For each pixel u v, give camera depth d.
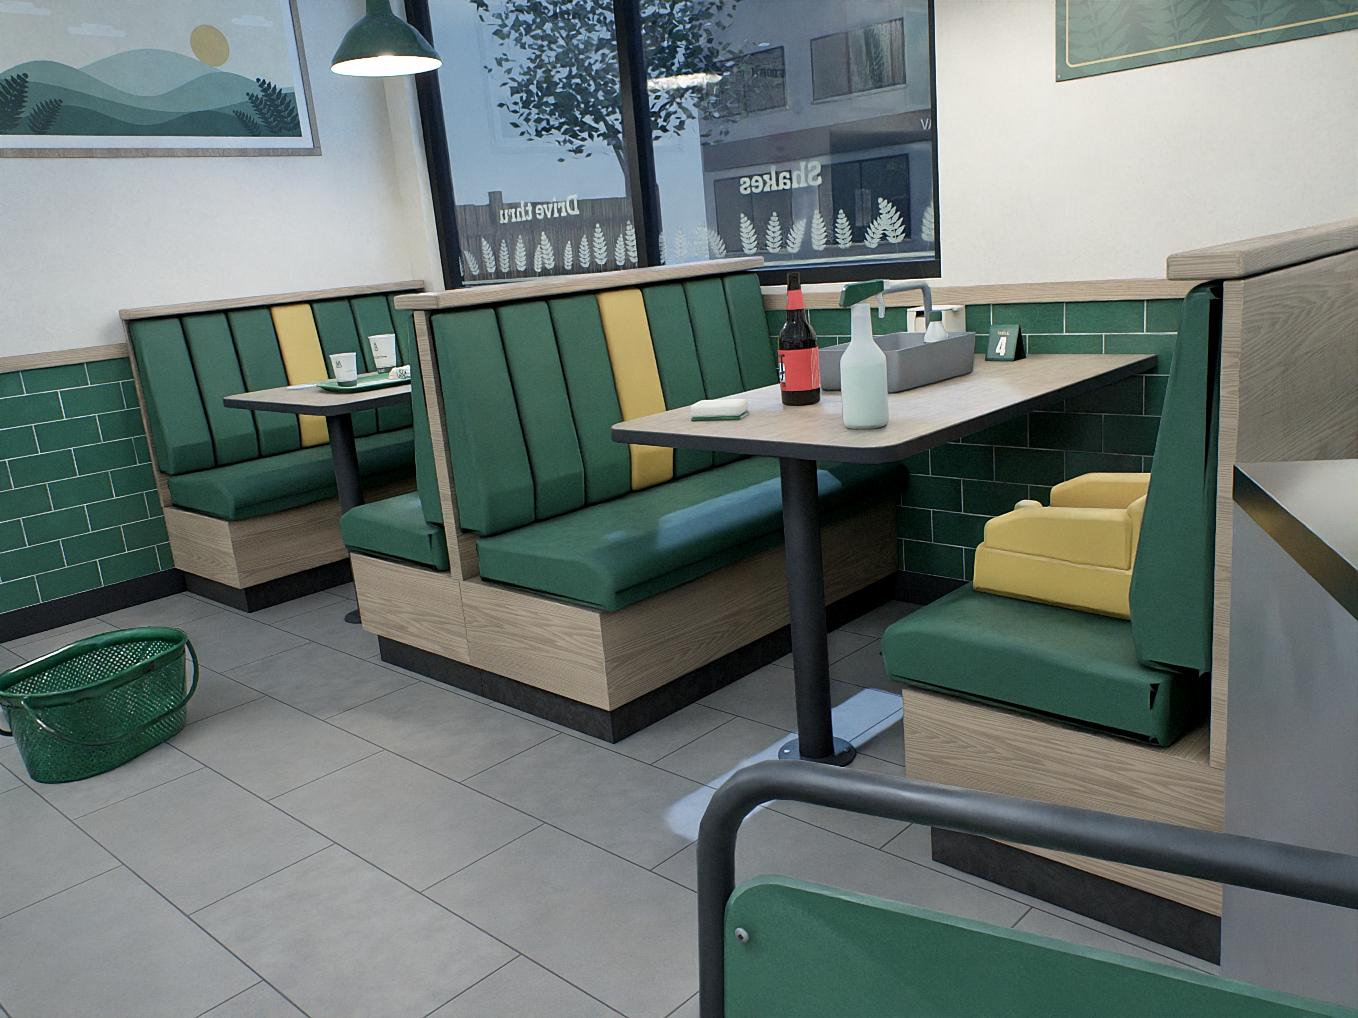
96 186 3.830
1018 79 2.756
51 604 3.857
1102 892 1.781
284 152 4.280
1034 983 0.547
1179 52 2.491
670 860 2.082
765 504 2.824
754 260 3.370
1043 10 2.677
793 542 2.296
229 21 4.089
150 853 2.288
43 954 1.978
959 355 2.595
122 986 1.866
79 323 3.835
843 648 3.037
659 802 2.299
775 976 0.615
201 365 4.023
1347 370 1.787
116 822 2.434
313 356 4.323
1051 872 1.837
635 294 3.050
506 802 2.358
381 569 3.083
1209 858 0.494
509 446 2.729
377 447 4.132
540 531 2.728
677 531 2.618
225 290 4.180
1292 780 0.962
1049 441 2.914
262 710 2.978
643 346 3.060
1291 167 2.399
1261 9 2.365
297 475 3.852
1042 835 0.529
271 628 3.657
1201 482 1.500
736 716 2.672
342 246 4.499
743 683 2.862
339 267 4.499
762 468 3.202
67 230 3.780
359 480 3.582
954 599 1.953
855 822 2.155
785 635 3.012
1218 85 2.458
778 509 2.825
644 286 3.094
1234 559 1.131
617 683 2.526
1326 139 2.344
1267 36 2.369
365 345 4.483
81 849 2.333
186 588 4.184
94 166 3.819
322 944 1.926
